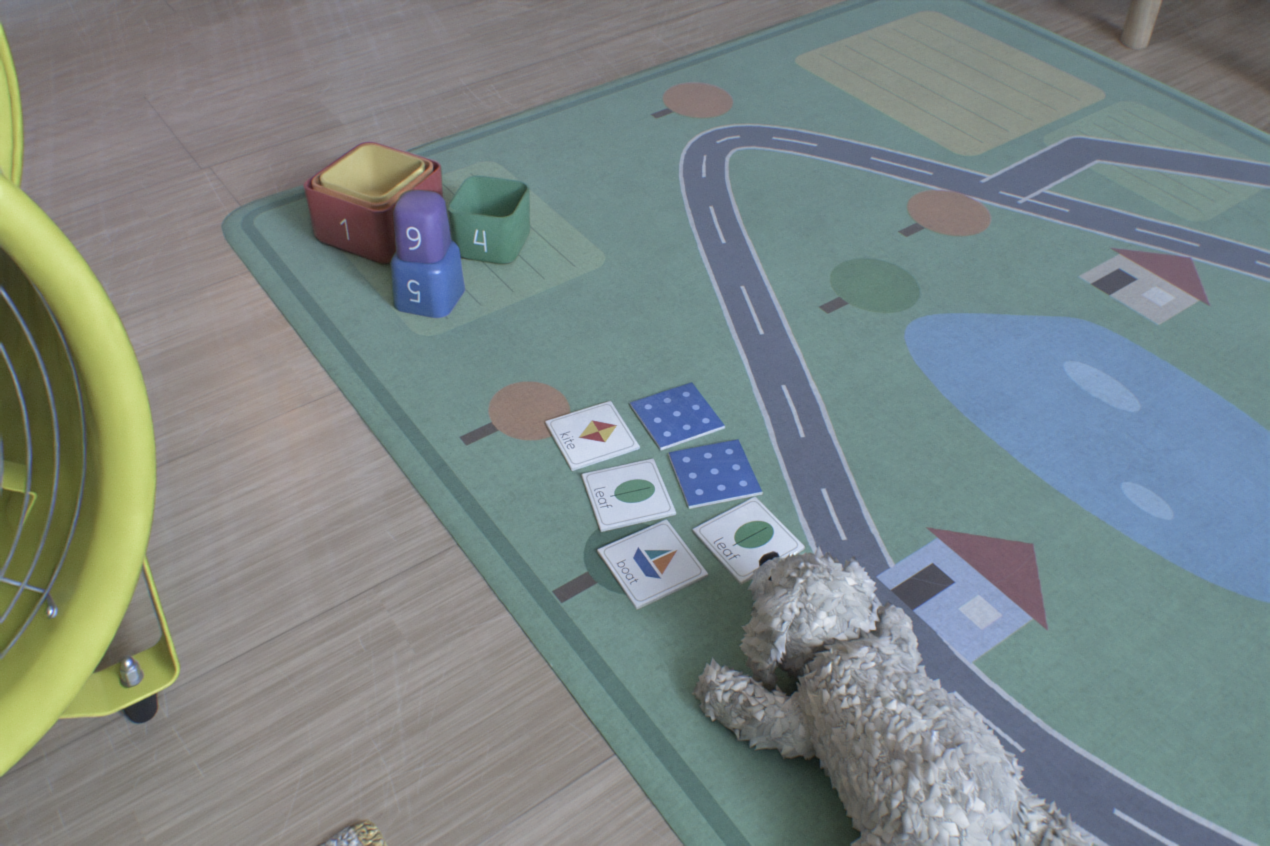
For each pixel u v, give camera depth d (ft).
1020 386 3.054
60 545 2.005
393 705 2.361
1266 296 3.340
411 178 3.501
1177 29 4.721
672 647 2.441
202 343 3.242
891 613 2.377
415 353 3.178
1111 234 3.579
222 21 4.834
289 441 2.944
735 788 2.200
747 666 2.404
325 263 3.499
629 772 2.243
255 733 2.317
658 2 4.943
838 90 4.301
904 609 2.512
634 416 2.980
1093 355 3.146
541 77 4.436
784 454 2.871
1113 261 3.472
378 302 3.352
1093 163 3.895
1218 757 2.238
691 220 3.663
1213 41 4.641
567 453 2.868
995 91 4.282
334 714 2.347
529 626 2.493
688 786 2.203
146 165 3.967
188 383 3.115
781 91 4.301
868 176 3.848
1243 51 4.577
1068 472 2.817
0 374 2.356
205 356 3.199
